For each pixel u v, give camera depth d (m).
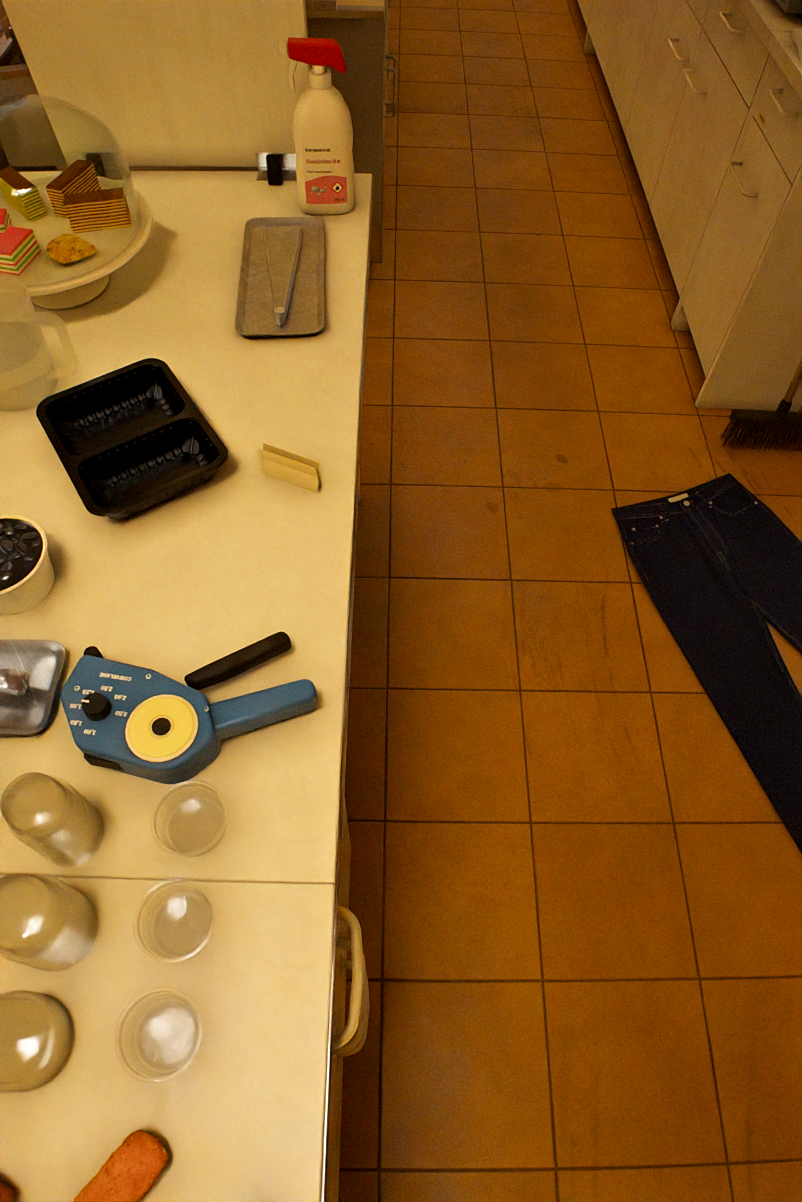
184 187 1.279
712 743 1.723
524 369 2.377
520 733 1.725
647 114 2.741
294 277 1.142
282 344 1.063
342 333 1.079
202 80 1.161
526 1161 1.290
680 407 2.308
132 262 1.160
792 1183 1.274
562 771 1.680
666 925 1.510
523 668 1.814
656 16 2.625
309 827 0.705
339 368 1.039
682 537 2.027
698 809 1.640
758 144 1.885
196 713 0.713
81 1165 0.558
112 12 1.060
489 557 1.985
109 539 0.875
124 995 0.624
